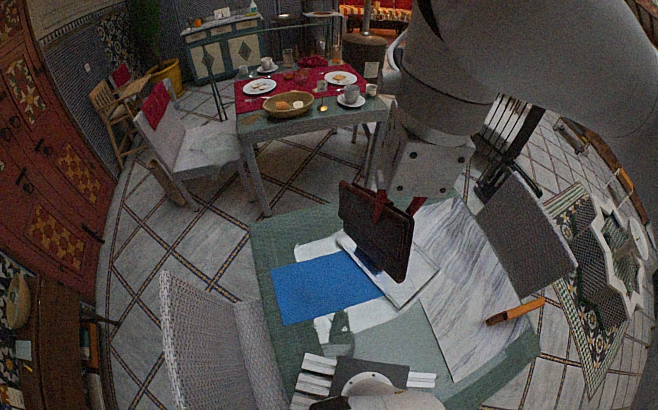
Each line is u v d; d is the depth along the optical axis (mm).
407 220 272
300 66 1466
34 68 565
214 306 713
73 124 1173
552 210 1704
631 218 873
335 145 2107
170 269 1397
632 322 755
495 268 646
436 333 545
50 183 917
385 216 297
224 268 1426
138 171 1953
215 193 1782
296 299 611
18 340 306
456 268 655
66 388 400
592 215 1284
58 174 1012
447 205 796
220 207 1703
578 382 718
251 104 1179
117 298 1224
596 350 812
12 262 465
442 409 196
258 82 1319
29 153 687
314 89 1244
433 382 439
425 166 182
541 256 653
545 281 631
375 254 353
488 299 588
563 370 840
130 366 964
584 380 703
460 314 570
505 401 846
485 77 54
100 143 1595
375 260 356
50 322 510
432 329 555
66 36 813
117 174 1875
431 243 708
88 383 659
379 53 1920
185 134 1573
